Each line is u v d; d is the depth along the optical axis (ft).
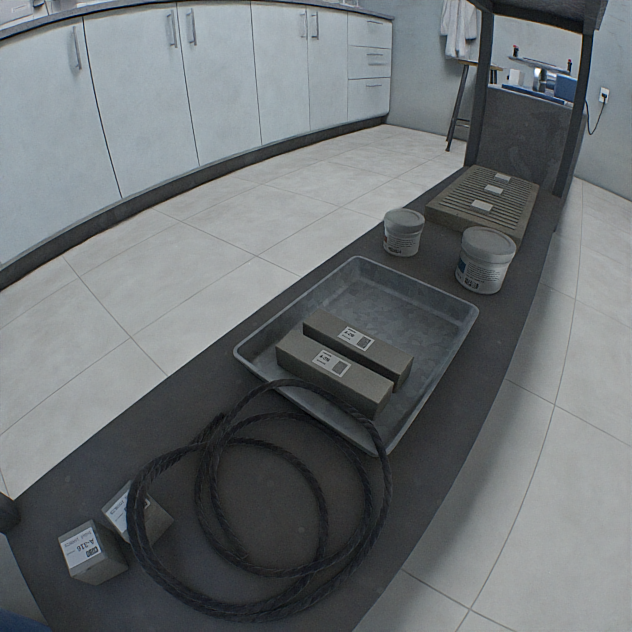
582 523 1.347
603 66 4.048
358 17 5.577
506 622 1.057
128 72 3.227
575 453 1.685
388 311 1.857
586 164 5.552
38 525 0.960
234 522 1.066
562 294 2.856
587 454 1.661
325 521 1.042
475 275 1.894
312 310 1.857
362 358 1.461
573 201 4.741
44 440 1.863
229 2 3.621
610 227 4.080
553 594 1.097
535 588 1.152
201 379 1.551
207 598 0.839
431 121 7.545
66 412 2.048
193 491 1.149
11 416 1.978
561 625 0.948
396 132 7.649
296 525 1.059
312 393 1.477
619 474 1.500
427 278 2.082
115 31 2.790
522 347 2.386
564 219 4.150
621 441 1.667
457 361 1.578
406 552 0.964
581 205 4.639
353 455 1.225
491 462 1.739
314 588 0.893
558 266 3.220
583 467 1.603
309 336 1.635
